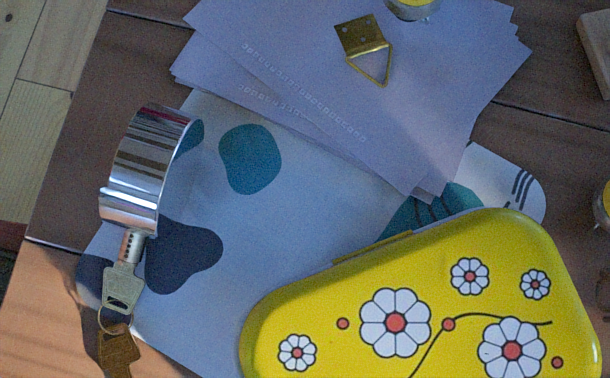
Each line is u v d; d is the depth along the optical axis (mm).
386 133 558
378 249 460
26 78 1383
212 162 557
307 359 437
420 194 550
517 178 555
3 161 1346
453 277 448
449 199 551
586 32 565
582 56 580
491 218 458
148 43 581
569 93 573
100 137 564
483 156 559
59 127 1361
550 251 454
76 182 556
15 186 1335
